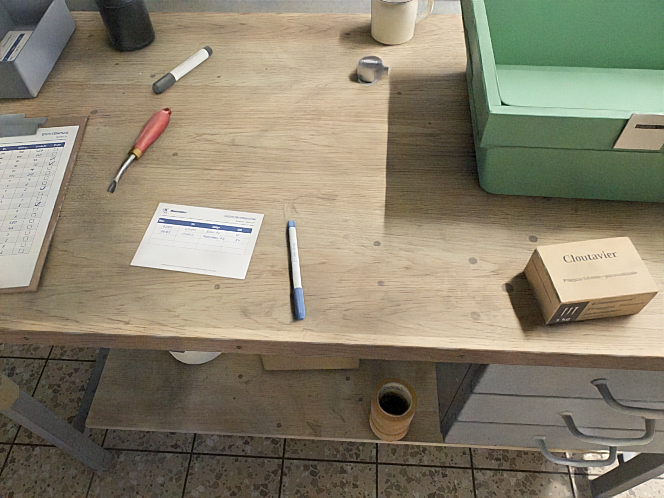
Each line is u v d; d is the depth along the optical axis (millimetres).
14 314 598
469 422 853
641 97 802
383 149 752
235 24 966
